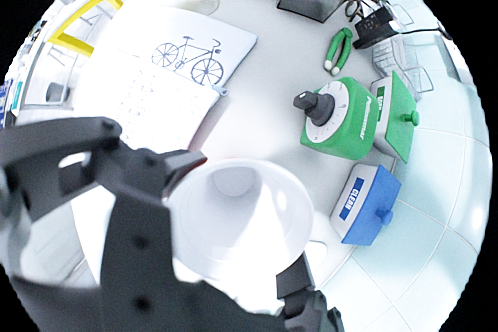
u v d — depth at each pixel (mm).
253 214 136
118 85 120
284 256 81
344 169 180
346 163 178
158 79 124
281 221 97
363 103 82
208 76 134
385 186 133
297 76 145
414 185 133
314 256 208
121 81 119
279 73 144
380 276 138
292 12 116
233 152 166
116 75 115
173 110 134
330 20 117
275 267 80
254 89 148
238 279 80
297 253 75
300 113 158
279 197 101
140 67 117
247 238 111
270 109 155
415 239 104
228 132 160
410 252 104
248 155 167
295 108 156
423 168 117
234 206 158
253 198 156
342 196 182
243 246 104
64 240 582
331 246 218
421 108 114
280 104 154
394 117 110
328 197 189
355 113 84
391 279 114
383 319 78
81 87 119
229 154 166
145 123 136
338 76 145
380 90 125
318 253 207
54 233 475
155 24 103
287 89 150
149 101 132
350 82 82
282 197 94
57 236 504
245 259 92
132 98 128
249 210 145
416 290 56
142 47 114
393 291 97
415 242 102
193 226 95
